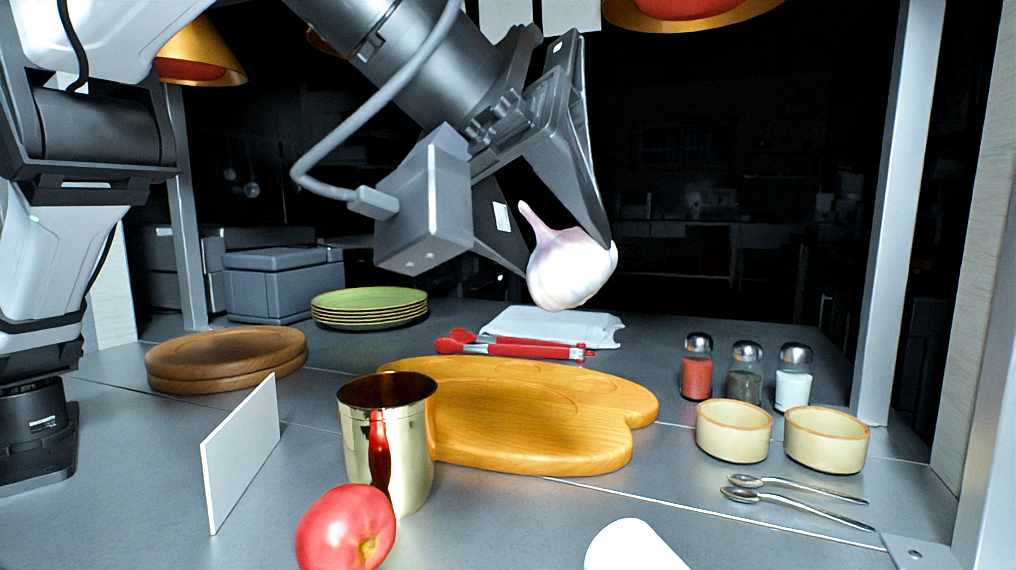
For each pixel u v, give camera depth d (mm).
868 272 537
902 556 338
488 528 374
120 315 844
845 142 5131
